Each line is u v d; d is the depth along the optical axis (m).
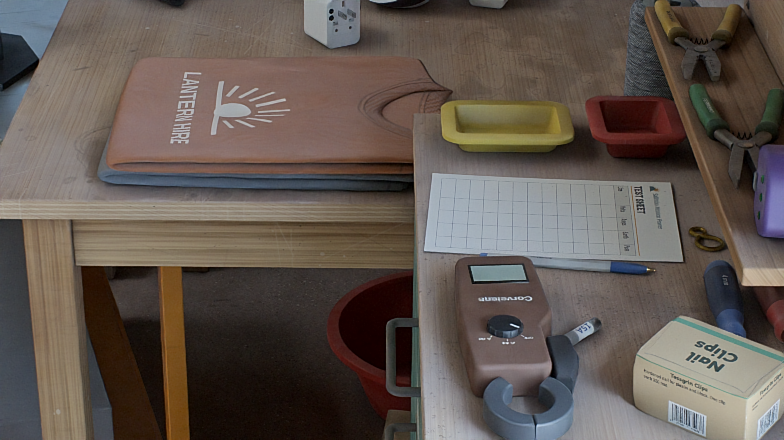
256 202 1.753
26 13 2.308
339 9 2.102
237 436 2.810
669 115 1.633
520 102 1.671
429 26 2.190
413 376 1.737
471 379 1.255
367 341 2.951
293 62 1.977
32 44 2.211
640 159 1.614
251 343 3.063
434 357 1.303
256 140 1.796
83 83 2.016
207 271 3.287
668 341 1.230
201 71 1.958
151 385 2.940
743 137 1.349
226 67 1.965
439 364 1.294
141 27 2.176
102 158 1.806
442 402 1.249
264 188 1.775
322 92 1.906
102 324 2.683
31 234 1.809
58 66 2.061
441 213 1.509
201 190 1.774
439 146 1.634
